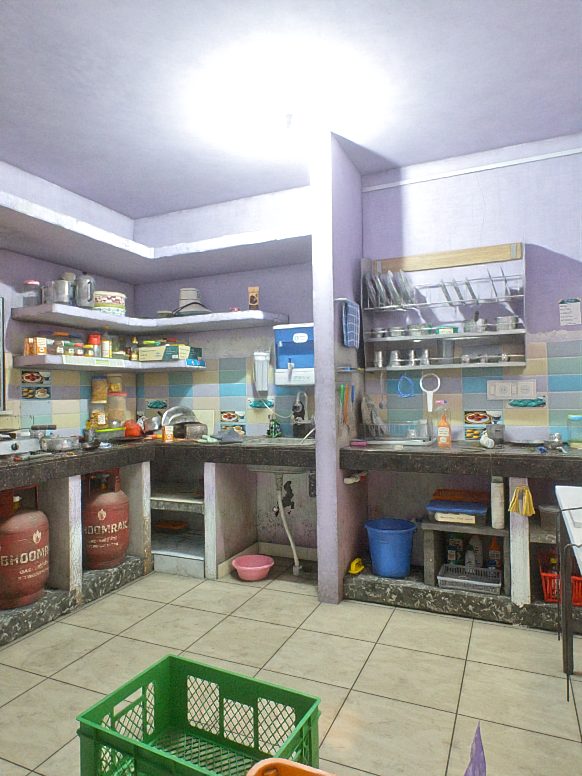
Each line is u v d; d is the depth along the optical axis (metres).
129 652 2.318
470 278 3.136
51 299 3.287
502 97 2.540
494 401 3.067
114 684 2.063
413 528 2.866
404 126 2.802
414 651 2.284
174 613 2.723
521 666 2.145
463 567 2.871
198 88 2.423
